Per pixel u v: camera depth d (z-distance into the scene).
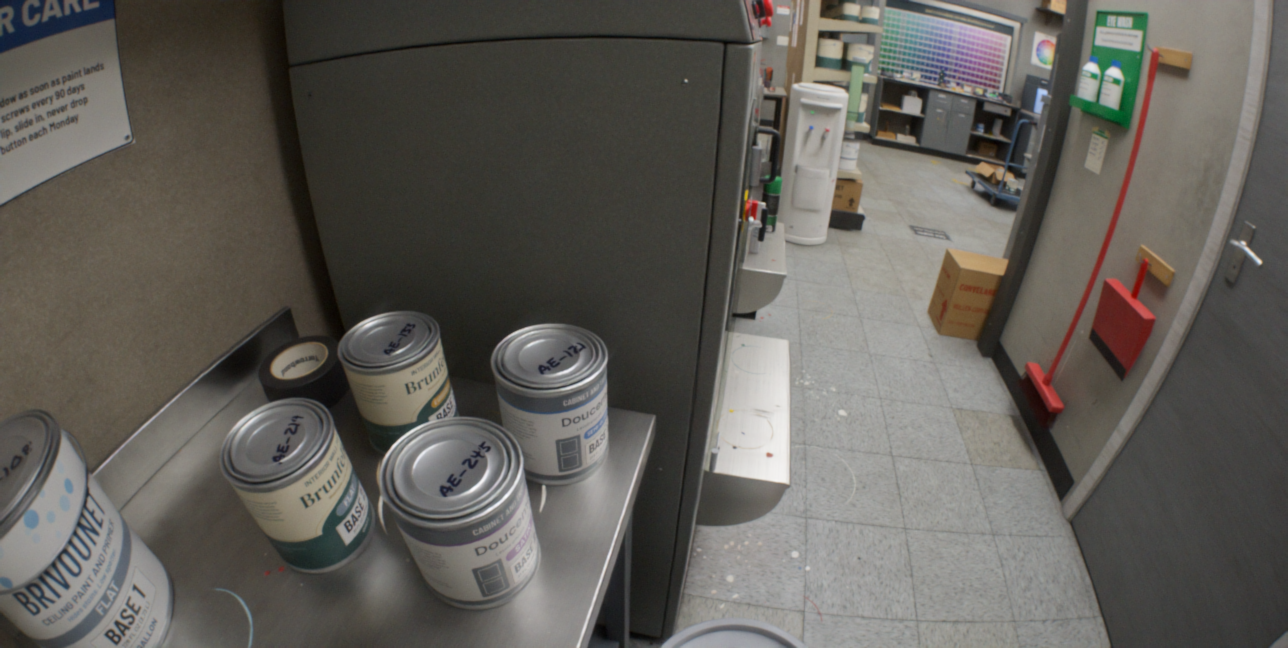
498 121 0.507
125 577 0.254
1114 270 1.190
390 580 0.380
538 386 0.427
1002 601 1.044
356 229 0.626
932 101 5.558
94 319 0.361
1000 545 1.200
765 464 0.861
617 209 0.530
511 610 0.369
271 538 0.348
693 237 0.526
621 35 0.438
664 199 0.512
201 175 0.482
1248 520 0.512
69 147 0.294
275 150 0.595
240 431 0.353
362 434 0.530
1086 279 1.348
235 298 0.571
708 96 0.449
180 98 0.422
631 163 0.500
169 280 0.461
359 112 0.535
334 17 0.476
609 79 0.461
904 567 1.183
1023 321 1.775
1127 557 0.902
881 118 6.384
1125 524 0.953
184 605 0.310
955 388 1.844
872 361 2.004
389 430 0.480
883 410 1.741
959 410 1.729
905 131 6.377
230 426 0.516
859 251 2.988
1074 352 1.385
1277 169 0.494
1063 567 1.092
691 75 0.442
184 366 0.495
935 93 5.494
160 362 0.458
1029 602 1.022
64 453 0.227
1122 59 1.054
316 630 0.327
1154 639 0.681
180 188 0.455
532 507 0.463
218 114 0.485
